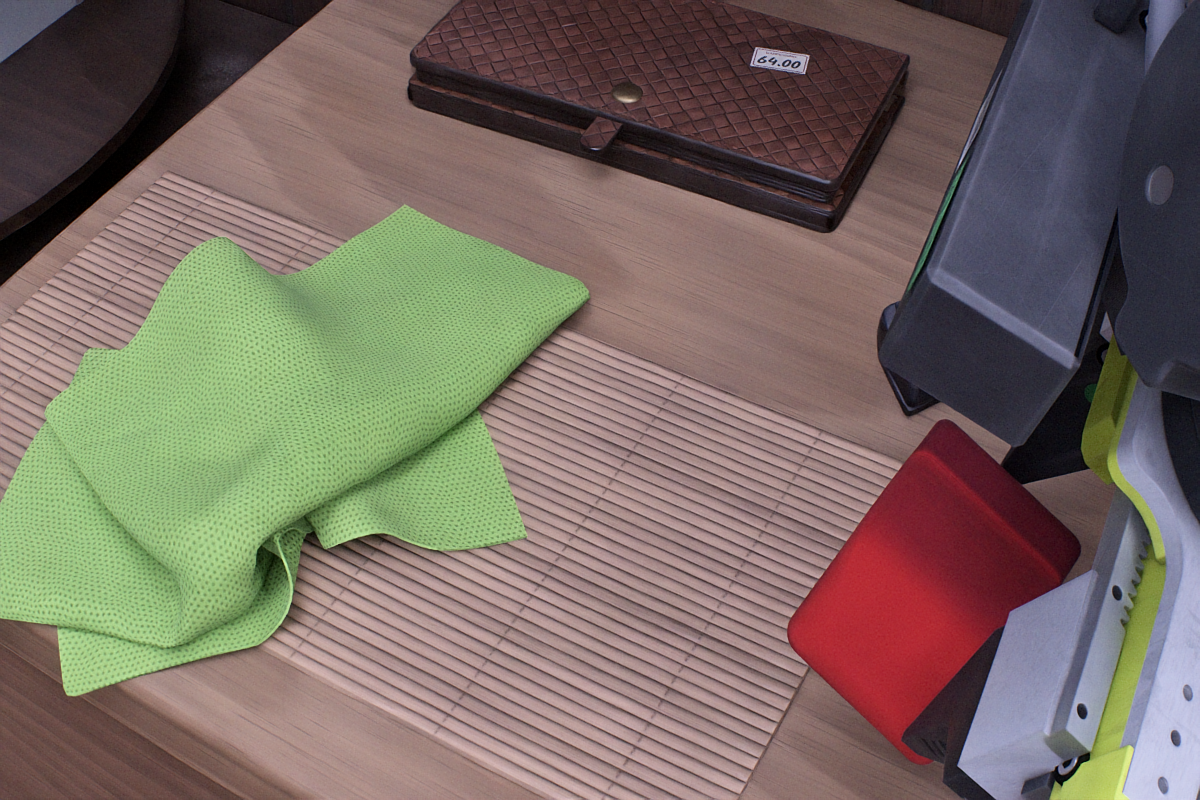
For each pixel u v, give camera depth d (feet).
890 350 0.965
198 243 2.103
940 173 2.209
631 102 2.191
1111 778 1.005
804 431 1.861
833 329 1.994
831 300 2.030
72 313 2.012
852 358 1.958
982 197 0.947
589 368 1.935
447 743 1.576
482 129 2.283
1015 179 0.960
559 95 2.204
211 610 1.622
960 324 0.925
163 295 1.874
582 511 1.781
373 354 1.853
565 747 1.571
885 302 2.027
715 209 2.156
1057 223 0.951
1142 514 1.120
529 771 1.553
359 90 2.354
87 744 1.876
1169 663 1.050
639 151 2.183
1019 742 1.072
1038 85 1.004
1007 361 0.926
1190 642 1.066
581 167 2.220
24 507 1.760
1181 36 0.888
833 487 1.801
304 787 1.556
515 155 2.240
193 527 1.626
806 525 1.764
